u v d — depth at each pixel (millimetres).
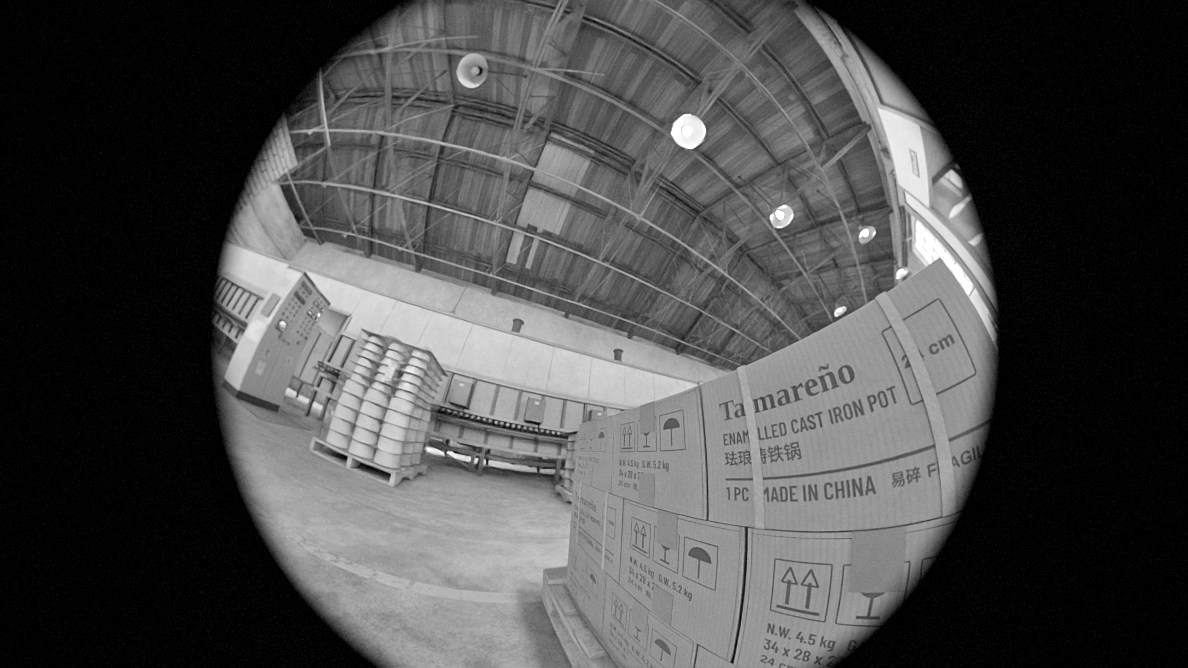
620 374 5072
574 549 490
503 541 905
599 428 585
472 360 3608
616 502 401
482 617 302
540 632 301
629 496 370
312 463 615
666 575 217
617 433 488
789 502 138
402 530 607
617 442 476
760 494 168
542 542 1004
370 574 238
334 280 2481
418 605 237
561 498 2342
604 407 4475
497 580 526
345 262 5123
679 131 2056
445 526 857
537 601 453
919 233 1961
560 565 756
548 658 206
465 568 537
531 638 269
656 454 347
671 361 11539
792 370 184
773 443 180
